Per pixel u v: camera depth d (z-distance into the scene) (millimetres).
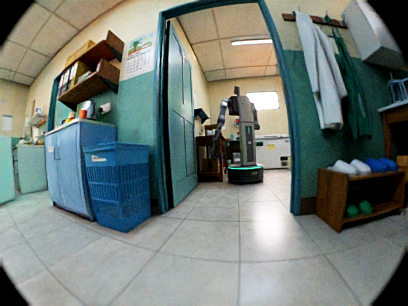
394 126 567
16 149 1181
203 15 1750
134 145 882
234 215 1011
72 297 245
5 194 787
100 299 280
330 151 771
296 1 728
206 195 1599
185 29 2066
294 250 509
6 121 1706
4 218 517
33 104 1955
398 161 487
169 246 660
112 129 1142
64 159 885
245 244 637
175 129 1376
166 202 1147
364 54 568
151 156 1102
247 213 1020
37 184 1499
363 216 470
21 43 996
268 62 3086
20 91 1970
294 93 824
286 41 805
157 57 1071
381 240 310
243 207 1150
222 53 2843
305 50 688
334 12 632
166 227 874
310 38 613
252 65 3317
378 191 593
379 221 435
